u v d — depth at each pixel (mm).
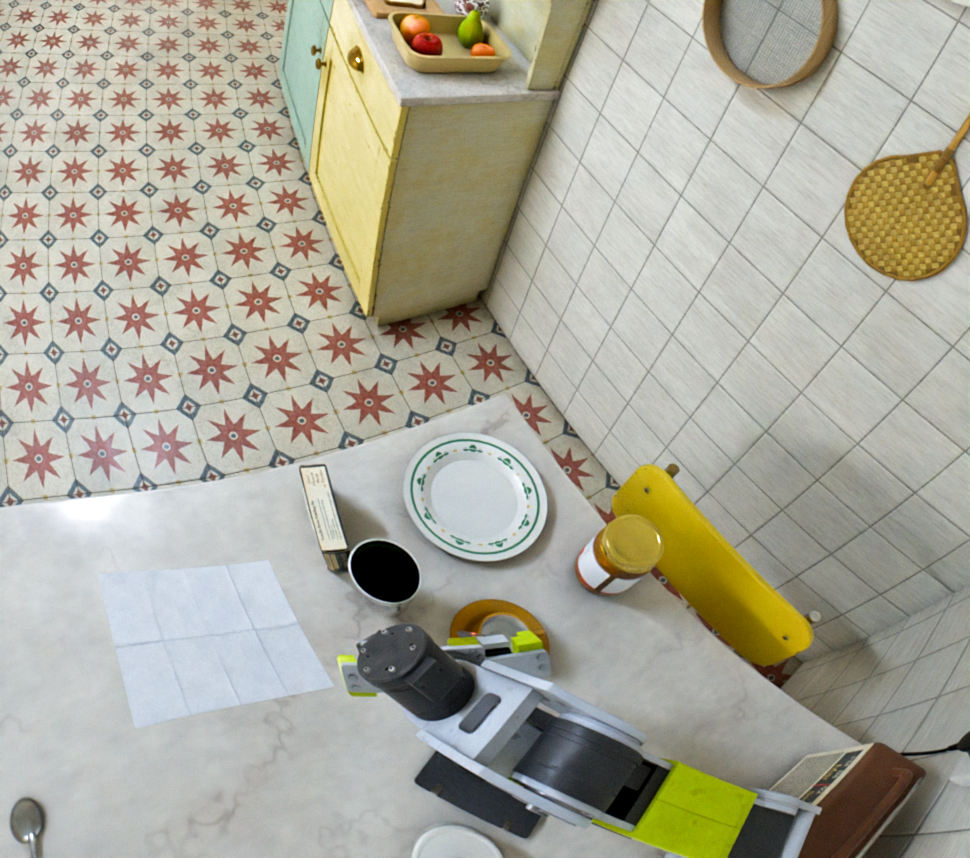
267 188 1572
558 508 609
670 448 1214
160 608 177
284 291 1306
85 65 1355
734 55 1130
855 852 149
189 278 1118
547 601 477
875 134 956
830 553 951
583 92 1392
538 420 1406
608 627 474
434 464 573
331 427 1054
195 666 149
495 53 1364
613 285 1324
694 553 636
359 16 1268
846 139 987
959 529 805
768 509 1046
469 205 1419
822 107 1016
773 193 1070
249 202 1478
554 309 1466
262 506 388
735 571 596
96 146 1174
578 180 1400
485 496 573
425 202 1297
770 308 1065
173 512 293
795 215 1041
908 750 353
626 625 485
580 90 1399
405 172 1206
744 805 135
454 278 1522
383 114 1184
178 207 1270
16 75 1030
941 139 889
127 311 886
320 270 1446
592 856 150
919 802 226
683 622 514
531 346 1539
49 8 1363
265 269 1323
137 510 255
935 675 527
